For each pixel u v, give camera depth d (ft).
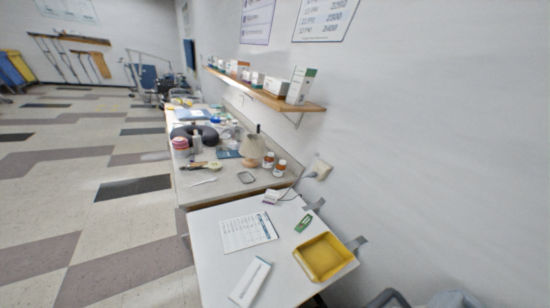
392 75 1.535
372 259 2.118
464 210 1.304
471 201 1.261
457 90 1.209
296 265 1.878
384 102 1.637
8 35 10.970
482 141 1.157
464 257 1.359
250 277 1.621
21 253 3.508
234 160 3.271
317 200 2.821
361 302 2.426
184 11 9.898
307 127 2.670
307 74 1.827
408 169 1.576
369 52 1.663
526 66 0.962
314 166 2.519
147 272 3.520
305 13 2.244
